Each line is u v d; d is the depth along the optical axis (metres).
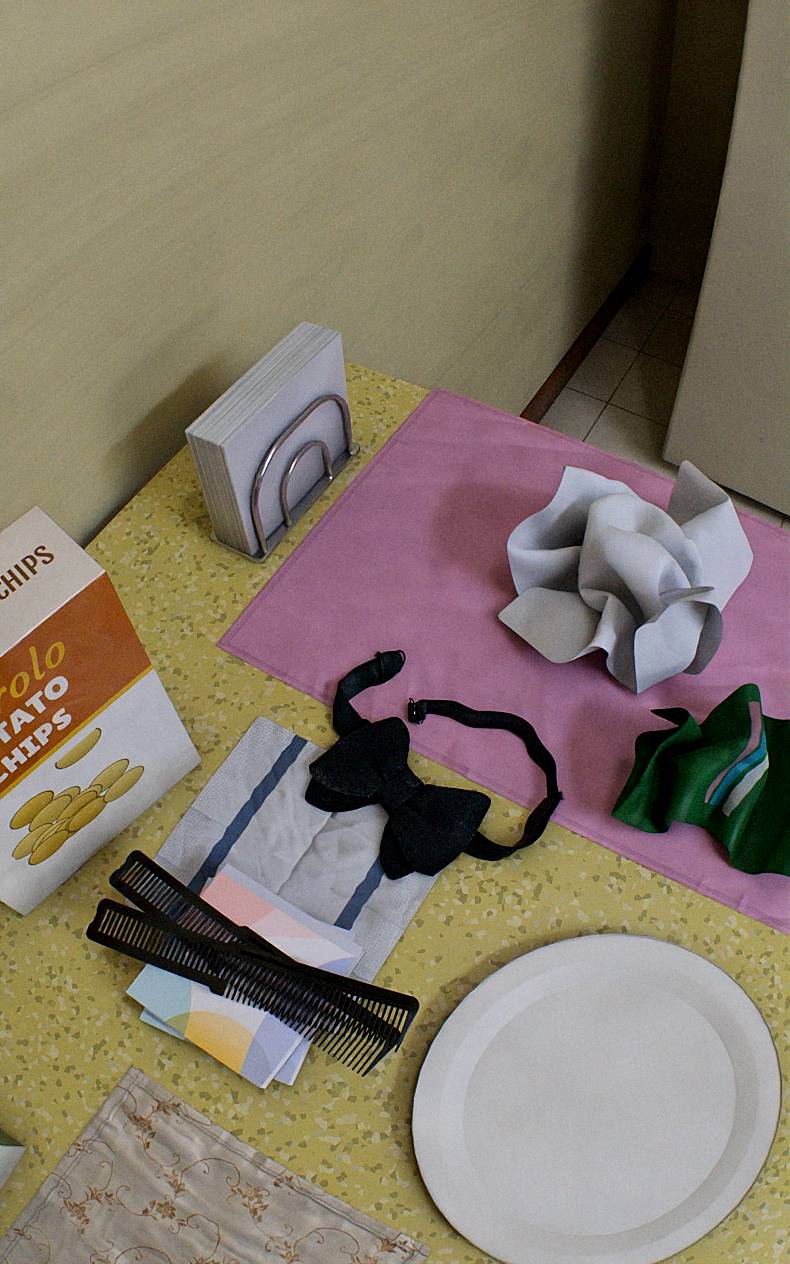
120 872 0.510
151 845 0.557
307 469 0.700
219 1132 0.446
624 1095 0.440
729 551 0.610
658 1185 0.403
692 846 0.531
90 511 0.725
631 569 0.558
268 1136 0.445
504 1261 0.380
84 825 0.523
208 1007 0.462
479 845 0.539
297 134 0.713
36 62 0.440
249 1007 0.461
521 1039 0.467
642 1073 0.447
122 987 0.501
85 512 0.720
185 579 0.681
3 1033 0.482
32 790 0.461
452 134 0.953
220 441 0.584
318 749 0.590
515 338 1.483
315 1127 0.447
